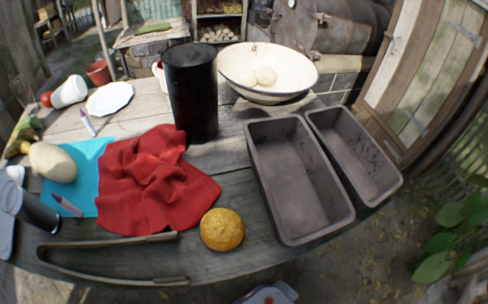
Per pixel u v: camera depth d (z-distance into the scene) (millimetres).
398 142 926
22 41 1322
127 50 1800
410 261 692
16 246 141
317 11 962
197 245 266
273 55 626
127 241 229
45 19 2311
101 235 245
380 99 1036
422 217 953
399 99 889
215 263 246
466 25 366
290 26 1267
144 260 232
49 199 257
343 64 1225
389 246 849
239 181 363
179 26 2163
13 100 1238
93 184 313
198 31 2814
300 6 1082
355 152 410
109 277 192
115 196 299
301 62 575
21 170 260
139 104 506
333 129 474
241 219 307
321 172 329
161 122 462
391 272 698
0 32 839
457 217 575
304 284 754
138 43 1767
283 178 368
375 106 1088
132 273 210
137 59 1863
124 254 231
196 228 288
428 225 869
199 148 415
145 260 232
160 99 526
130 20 2320
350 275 756
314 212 314
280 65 621
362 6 1082
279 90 567
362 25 1089
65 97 439
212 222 267
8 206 126
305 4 1040
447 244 428
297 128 408
